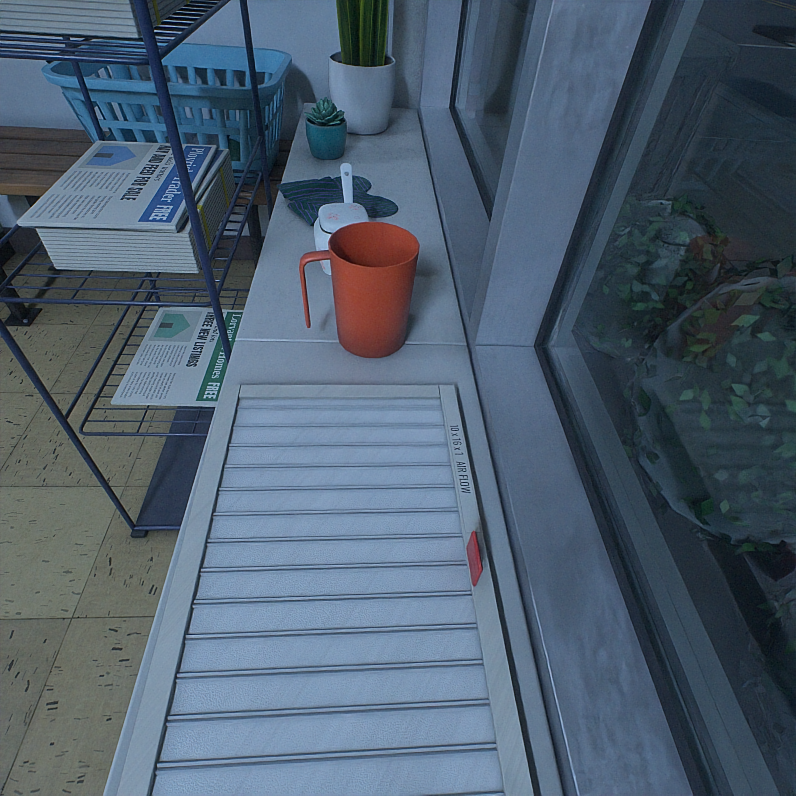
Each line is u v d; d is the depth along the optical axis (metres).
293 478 0.452
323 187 0.883
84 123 1.186
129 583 1.014
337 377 0.571
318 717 0.324
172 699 0.327
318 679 0.340
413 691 0.339
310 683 0.338
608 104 0.412
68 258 0.687
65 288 0.676
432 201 0.906
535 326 0.582
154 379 0.930
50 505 1.125
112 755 0.817
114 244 0.675
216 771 0.302
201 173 0.765
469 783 0.306
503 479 0.469
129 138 1.411
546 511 0.442
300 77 1.458
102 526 1.097
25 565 1.027
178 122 1.168
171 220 0.658
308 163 0.992
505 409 0.527
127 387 0.912
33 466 1.193
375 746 0.316
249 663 0.345
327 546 0.408
